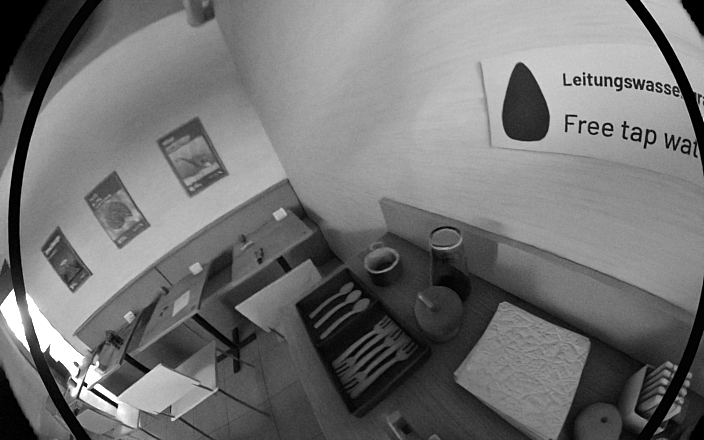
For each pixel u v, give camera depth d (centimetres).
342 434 24.0
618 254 15.6
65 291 89.2
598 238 17.7
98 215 108.2
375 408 26.4
